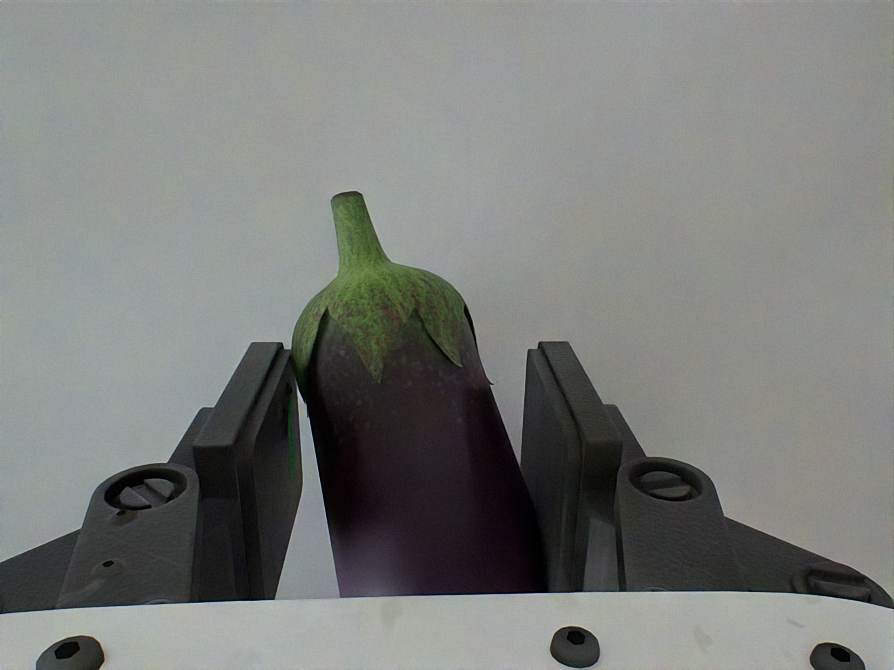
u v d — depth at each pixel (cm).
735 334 16.3
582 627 5.7
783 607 6.1
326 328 11.8
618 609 6.0
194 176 16.1
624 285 16.4
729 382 16.1
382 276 12.0
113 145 16.1
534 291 16.2
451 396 11.6
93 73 16.4
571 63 17.4
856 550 15.5
